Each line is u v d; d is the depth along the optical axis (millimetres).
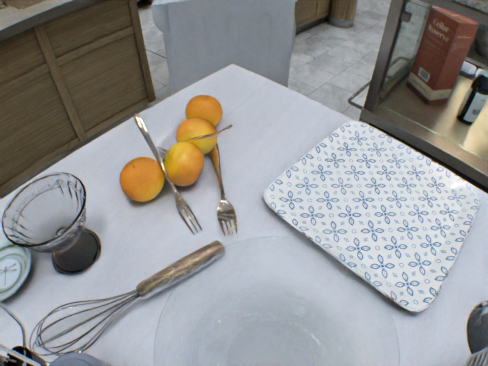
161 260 404
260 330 341
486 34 1276
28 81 1418
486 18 417
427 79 700
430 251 388
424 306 329
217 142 553
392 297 341
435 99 714
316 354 320
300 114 603
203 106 532
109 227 439
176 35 1363
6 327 336
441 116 693
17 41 1273
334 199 453
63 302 363
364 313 348
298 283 378
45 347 297
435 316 337
